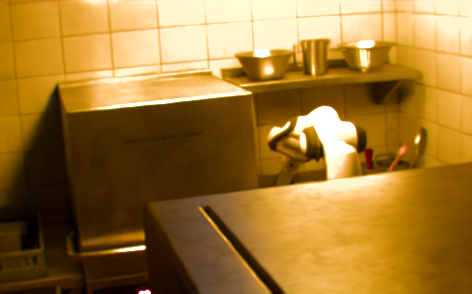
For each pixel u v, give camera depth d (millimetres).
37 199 3427
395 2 3637
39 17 3285
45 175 3416
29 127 3362
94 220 2747
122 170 2737
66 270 2869
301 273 196
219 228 240
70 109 2696
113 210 2756
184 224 241
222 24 3474
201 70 3394
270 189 286
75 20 3323
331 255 207
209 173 2812
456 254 200
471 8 2993
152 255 256
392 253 205
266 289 188
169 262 220
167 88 3052
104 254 2698
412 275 189
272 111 3602
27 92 3332
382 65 3624
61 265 2925
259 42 3527
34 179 3408
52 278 2795
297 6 3537
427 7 3341
